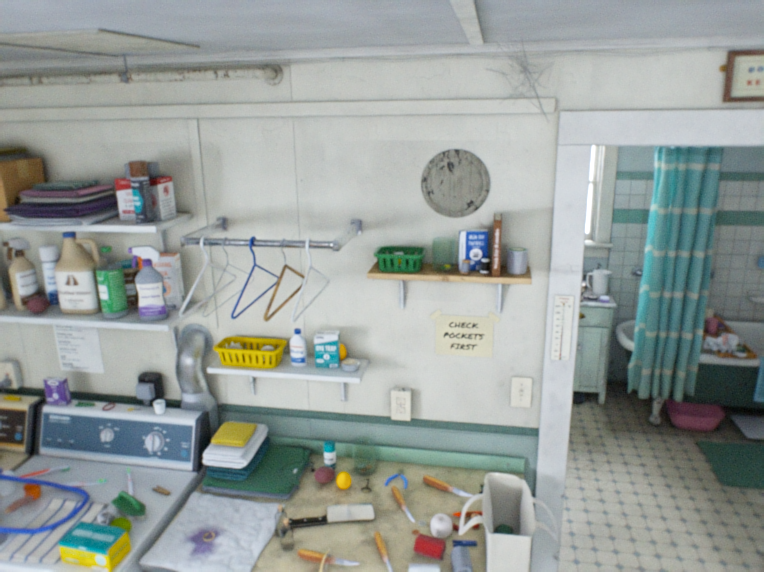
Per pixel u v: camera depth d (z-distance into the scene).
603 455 3.848
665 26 1.466
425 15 1.215
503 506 1.865
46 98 2.135
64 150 2.179
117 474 2.195
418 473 2.197
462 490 2.096
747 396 3.992
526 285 2.005
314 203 2.061
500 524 1.848
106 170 2.171
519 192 1.924
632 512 3.312
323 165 2.018
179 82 2.029
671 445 3.941
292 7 1.080
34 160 2.143
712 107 1.754
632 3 1.097
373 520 1.954
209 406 2.295
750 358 3.840
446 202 1.963
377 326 2.146
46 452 2.316
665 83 1.759
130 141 2.122
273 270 2.159
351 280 2.115
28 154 2.211
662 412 4.356
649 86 1.770
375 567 1.756
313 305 2.169
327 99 1.954
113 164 2.159
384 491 2.099
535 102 1.828
